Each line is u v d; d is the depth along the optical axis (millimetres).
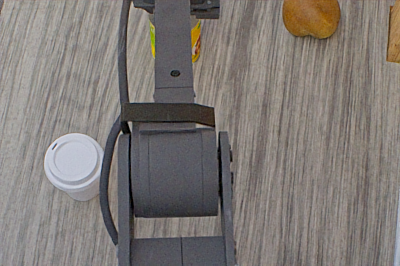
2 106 1093
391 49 1110
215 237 531
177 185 528
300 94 1105
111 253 1041
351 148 1085
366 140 1088
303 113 1097
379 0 1147
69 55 1115
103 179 566
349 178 1073
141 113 544
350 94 1106
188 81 592
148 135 536
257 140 1085
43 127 1086
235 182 1069
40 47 1118
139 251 523
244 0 1143
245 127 1090
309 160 1079
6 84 1102
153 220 1053
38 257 1038
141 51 1118
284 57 1119
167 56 609
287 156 1080
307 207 1062
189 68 601
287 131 1090
